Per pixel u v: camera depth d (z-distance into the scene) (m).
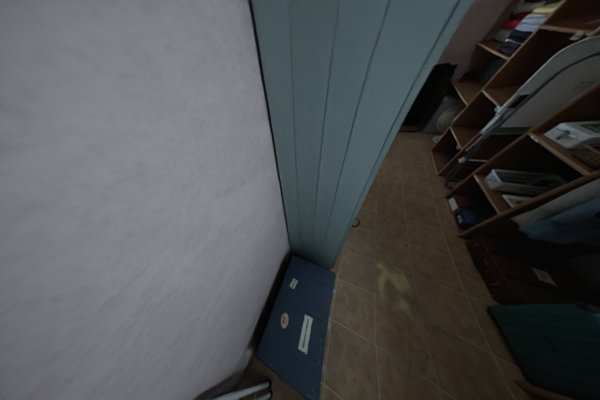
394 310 1.393
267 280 1.151
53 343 0.273
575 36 1.575
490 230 1.609
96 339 0.313
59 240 0.240
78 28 0.221
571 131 1.352
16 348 0.250
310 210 0.969
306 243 1.359
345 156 0.608
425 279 1.537
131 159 0.274
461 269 1.591
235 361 0.952
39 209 0.222
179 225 0.379
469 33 2.748
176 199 0.356
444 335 1.306
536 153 1.598
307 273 1.314
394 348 1.257
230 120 0.446
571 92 1.590
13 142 0.202
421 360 1.227
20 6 0.198
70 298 0.267
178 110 0.320
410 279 1.538
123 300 0.325
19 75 0.199
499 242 1.593
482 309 1.409
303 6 0.391
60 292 0.258
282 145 0.690
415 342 1.278
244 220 0.644
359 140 0.544
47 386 0.288
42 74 0.207
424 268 1.598
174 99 0.311
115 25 0.242
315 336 1.064
